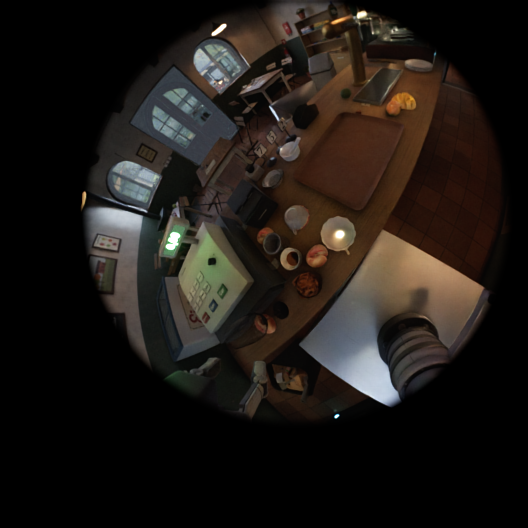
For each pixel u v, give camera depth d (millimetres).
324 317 411
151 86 1194
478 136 749
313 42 1810
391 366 170
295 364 659
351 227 373
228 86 2280
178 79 1580
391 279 361
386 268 380
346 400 628
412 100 392
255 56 2142
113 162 1301
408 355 157
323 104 664
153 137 1887
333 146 530
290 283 437
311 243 451
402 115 428
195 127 2498
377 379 242
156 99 1509
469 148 814
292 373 618
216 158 1481
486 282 433
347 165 475
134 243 1568
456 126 924
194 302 393
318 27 1309
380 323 326
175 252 374
